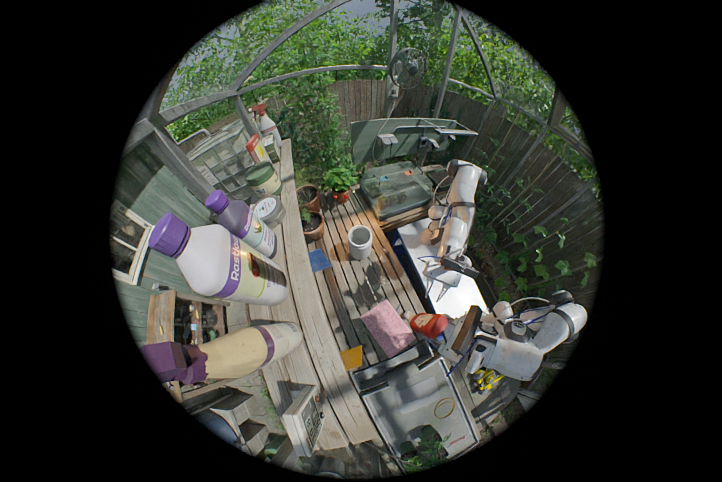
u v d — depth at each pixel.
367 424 0.135
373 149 1.036
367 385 0.532
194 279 0.098
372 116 2.257
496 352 0.180
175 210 1.158
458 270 0.338
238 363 0.086
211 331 0.967
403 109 2.270
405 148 1.131
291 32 0.264
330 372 0.199
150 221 0.732
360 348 0.430
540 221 0.922
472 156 1.591
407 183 1.169
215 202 0.166
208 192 0.241
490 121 1.083
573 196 0.456
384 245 0.948
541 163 0.731
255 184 0.365
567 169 0.480
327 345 0.229
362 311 0.737
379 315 0.714
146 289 0.527
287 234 0.364
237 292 0.147
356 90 1.754
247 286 0.164
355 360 0.327
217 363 0.068
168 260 0.920
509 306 0.449
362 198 1.176
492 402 0.604
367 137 0.933
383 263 0.883
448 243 0.447
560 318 0.143
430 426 0.314
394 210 1.005
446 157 2.035
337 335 0.669
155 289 0.627
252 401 0.732
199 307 0.915
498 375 0.721
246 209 0.235
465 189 0.475
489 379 0.719
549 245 0.844
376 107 2.115
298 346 0.220
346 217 1.078
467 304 0.815
